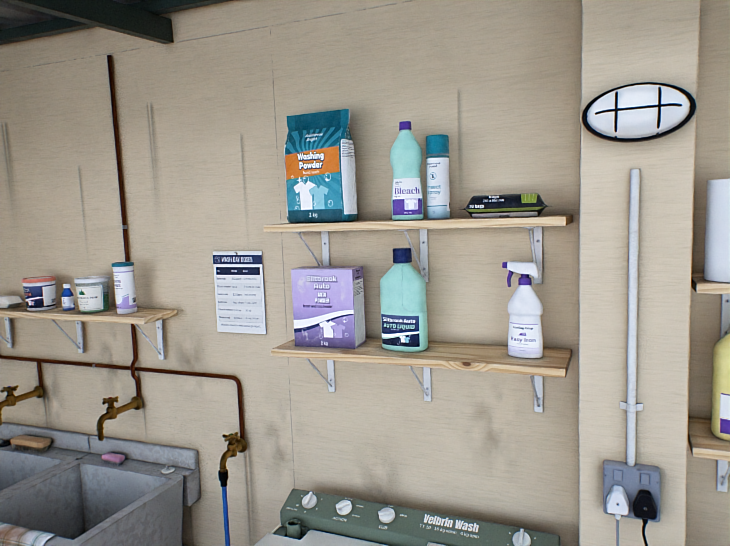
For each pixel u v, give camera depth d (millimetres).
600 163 1353
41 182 2362
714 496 1557
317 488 2032
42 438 2459
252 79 1938
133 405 2245
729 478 1538
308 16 1835
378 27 1753
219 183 2037
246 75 1945
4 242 2485
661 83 1261
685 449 1357
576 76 1562
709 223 1341
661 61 1283
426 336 1685
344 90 1818
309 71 1856
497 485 1781
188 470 2200
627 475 1378
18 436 2494
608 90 1303
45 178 2351
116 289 2082
